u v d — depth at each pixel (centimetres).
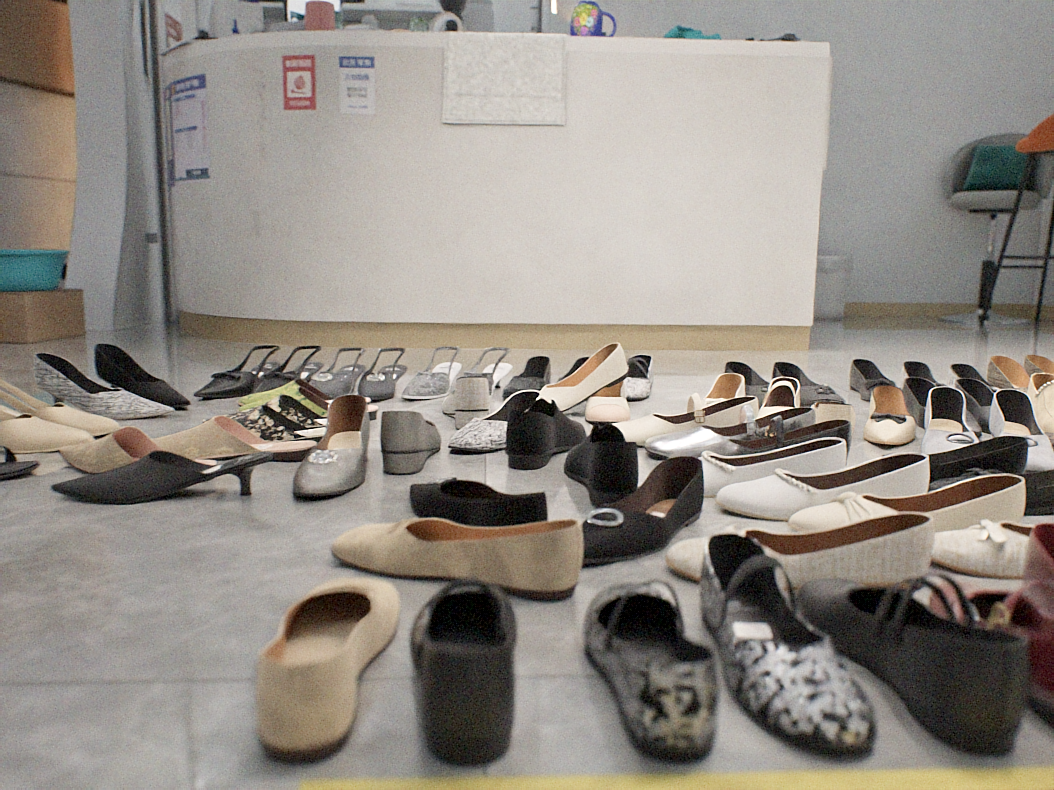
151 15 332.7
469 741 53.1
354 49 253.7
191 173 280.9
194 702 60.8
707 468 113.0
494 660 52.6
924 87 411.4
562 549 77.8
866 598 77.3
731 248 268.7
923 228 422.1
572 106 259.4
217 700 61.1
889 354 270.2
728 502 104.8
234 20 273.7
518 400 153.4
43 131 340.1
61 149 350.3
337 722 54.2
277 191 263.5
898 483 104.7
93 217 322.5
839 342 303.3
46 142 342.0
